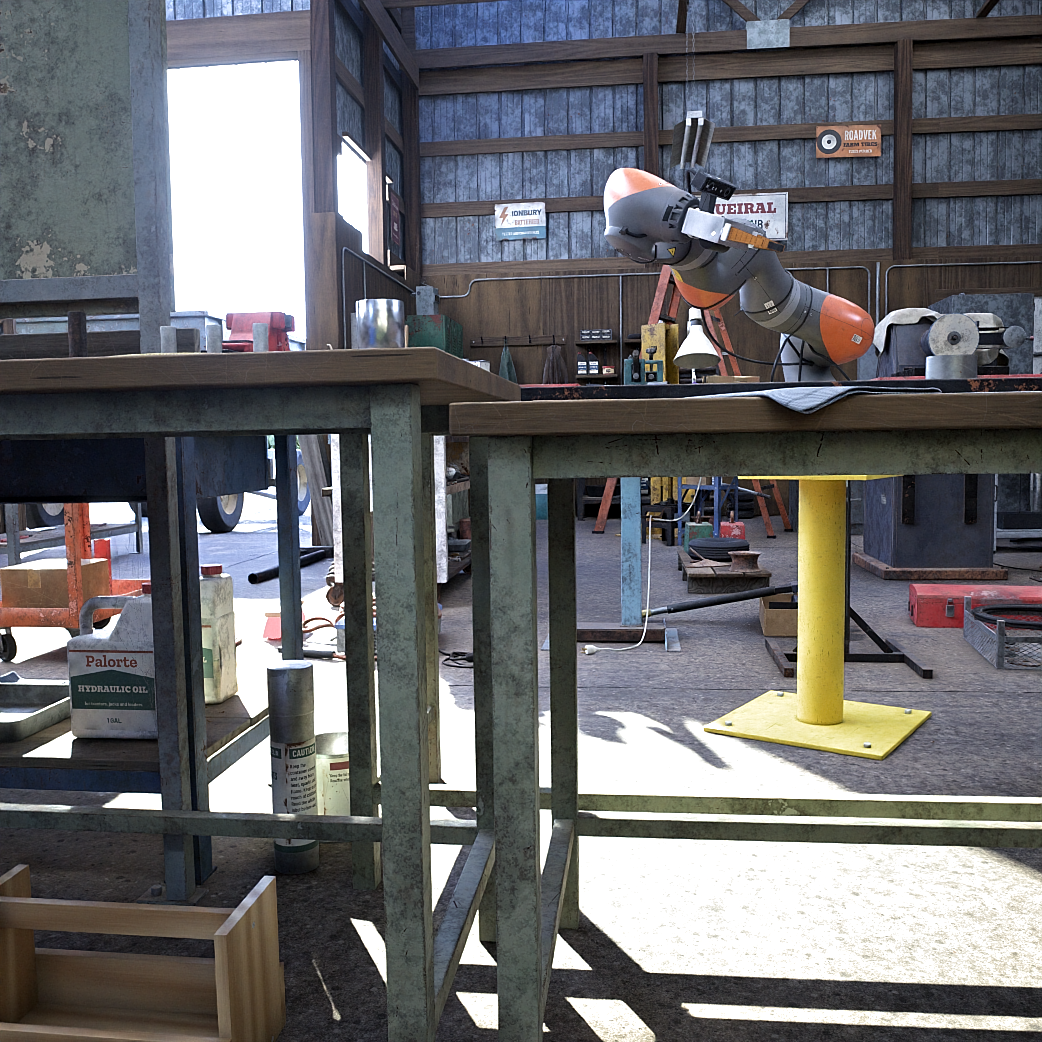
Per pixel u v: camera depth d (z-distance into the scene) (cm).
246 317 222.5
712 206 194.9
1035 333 952.0
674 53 977.3
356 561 169.1
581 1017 134.0
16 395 100.1
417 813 97.0
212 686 212.8
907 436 90.3
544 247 1019.1
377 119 866.6
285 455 227.3
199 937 122.9
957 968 144.3
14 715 206.5
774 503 994.0
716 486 699.5
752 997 138.1
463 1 854.7
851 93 973.5
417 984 98.5
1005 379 151.5
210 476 197.0
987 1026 129.7
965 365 163.6
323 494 474.2
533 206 1013.0
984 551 535.3
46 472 185.8
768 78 979.7
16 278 166.9
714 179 190.2
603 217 1009.7
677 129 767.2
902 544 540.2
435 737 227.1
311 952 152.4
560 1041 128.6
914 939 153.1
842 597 263.5
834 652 263.1
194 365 92.9
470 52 999.4
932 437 90.0
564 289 1001.4
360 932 158.5
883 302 966.0
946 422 85.4
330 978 144.8
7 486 186.9
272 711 178.9
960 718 272.8
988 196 964.4
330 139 727.7
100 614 370.3
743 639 385.8
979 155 962.3
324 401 96.4
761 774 230.5
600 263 1010.0
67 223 165.1
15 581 362.6
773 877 176.1
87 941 156.3
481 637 151.2
